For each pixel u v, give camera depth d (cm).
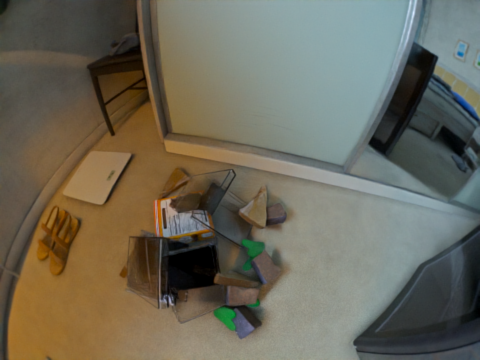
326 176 72.8
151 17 39.0
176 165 77.3
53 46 35.7
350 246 56.5
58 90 50.1
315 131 61.5
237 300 41.1
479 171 40.3
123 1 58.4
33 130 42.7
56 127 56.0
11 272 24.9
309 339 36.5
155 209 55.8
